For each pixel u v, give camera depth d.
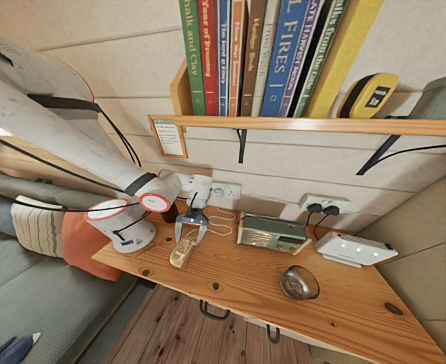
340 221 0.514
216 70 0.208
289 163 0.408
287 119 0.189
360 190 0.405
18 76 0.204
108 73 0.369
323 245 0.405
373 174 0.364
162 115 0.398
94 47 0.335
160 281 0.351
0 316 0.490
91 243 0.554
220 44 0.191
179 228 0.416
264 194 0.524
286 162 0.408
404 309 0.310
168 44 0.293
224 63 0.204
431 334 0.292
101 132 0.337
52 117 0.202
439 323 0.284
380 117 0.282
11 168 1.093
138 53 0.319
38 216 0.624
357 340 0.263
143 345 0.661
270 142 0.381
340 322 0.287
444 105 0.179
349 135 0.318
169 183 0.328
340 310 0.305
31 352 0.420
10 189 0.765
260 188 0.508
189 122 0.231
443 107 0.180
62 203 0.665
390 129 0.167
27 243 0.652
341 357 0.490
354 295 0.333
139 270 0.375
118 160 0.250
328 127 0.182
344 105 0.202
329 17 0.152
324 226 0.561
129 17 0.281
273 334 0.707
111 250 0.430
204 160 0.489
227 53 0.196
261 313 0.297
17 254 0.708
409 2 0.191
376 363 0.243
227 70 0.209
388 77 0.170
